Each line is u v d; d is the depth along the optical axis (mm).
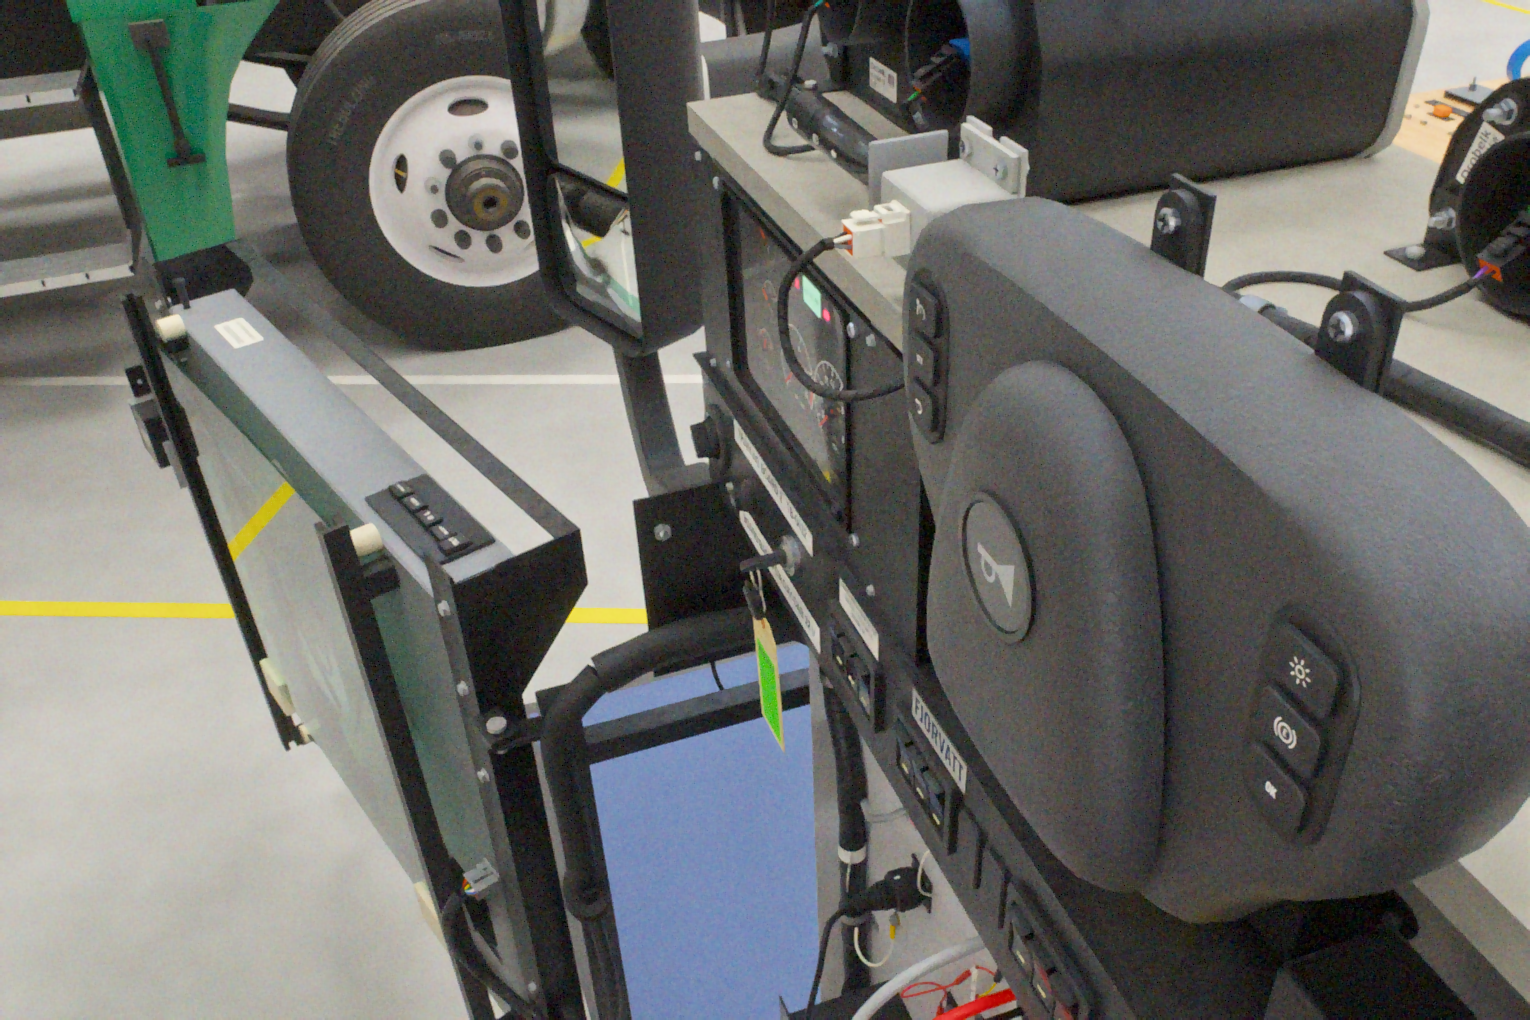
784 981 2060
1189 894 436
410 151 3548
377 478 1501
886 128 983
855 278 780
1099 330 417
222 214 3385
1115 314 419
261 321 1859
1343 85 843
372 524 1396
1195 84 807
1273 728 362
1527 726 324
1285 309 693
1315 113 848
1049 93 778
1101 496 400
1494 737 320
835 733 1402
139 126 3208
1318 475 344
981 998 943
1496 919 390
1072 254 456
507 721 1325
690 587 1308
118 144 3237
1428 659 316
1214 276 747
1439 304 682
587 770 1387
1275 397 370
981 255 479
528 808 1438
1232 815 400
